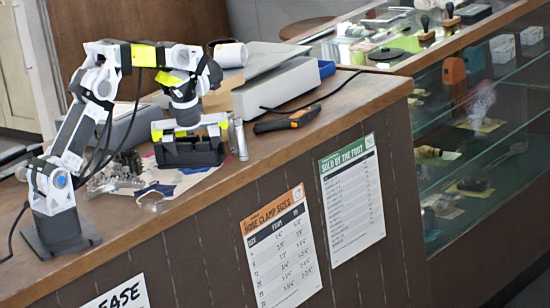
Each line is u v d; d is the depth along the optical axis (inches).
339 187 114.53
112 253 93.25
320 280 114.17
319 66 126.29
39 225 93.12
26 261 91.67
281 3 208.69
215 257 103.26
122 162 104.43
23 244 94.92
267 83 114.72
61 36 188.60
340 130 112.09
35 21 190.18
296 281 111.57
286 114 114.83
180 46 97.70
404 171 122.10
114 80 94.12
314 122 111.42
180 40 206.49
